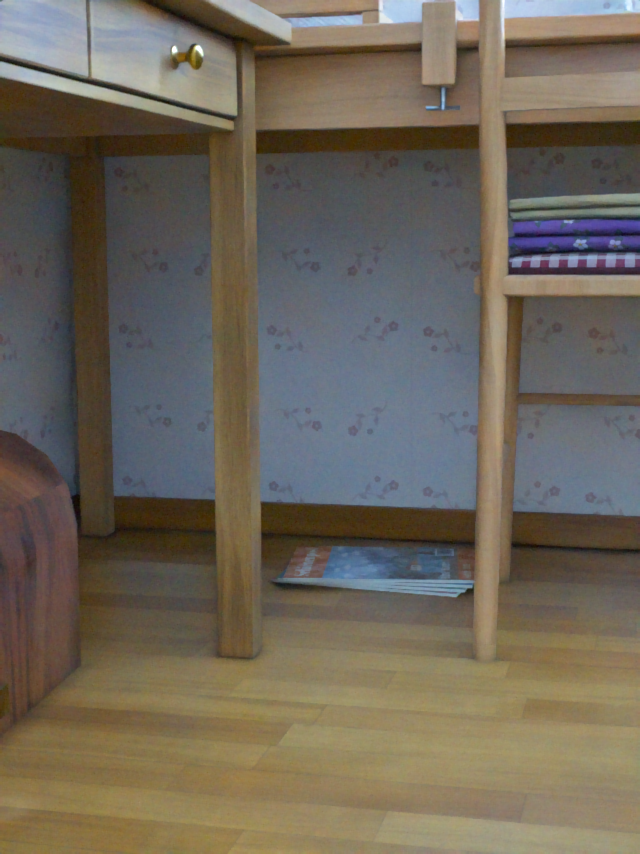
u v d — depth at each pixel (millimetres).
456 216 2253
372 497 2349
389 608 1910
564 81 1561
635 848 1161
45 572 1550
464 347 2279
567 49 1650
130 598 1973
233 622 1683
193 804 1257
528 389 2263
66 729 1451
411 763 1351
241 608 1679
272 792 1283
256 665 1662
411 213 2270
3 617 1434
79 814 1237
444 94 1663
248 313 1630
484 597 1662
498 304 1643
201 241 2360
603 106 1549
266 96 1743
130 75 1276
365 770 1334
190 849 1165
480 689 1568
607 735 1422
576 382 2243
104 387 2354
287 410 2364
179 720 1475
